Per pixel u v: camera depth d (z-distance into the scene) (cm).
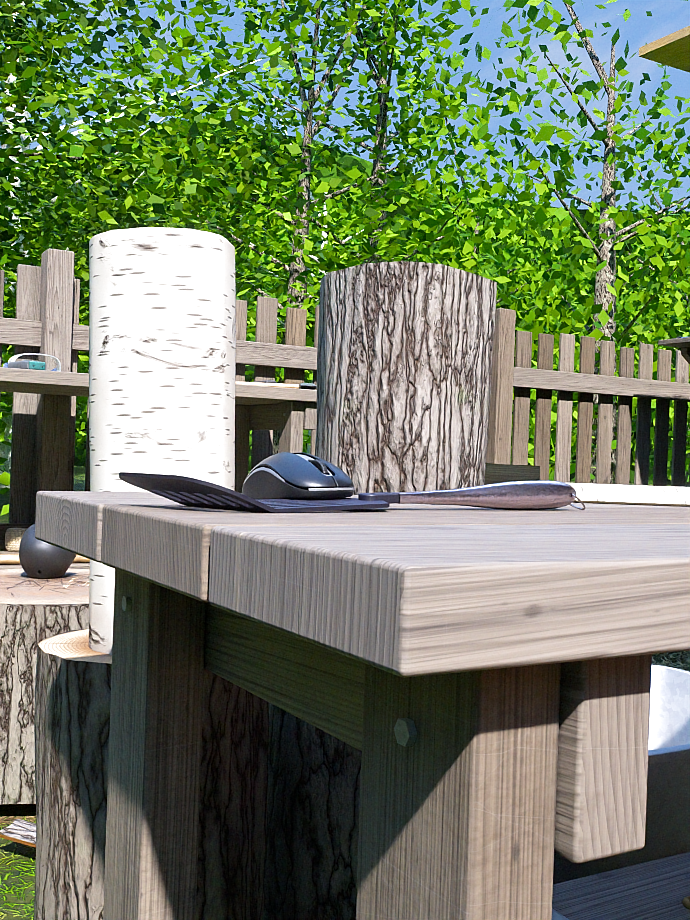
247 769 96.7
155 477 59.3
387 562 34.5
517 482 73.9
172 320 94.4
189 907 73.2
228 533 46.0
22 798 166.8
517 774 39.8
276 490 68.1
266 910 111.8
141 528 56.4
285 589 40.8
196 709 73.1
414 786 42.2
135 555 57.2
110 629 95.5
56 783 95.0
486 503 72.1
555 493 75.0
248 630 67.4
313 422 319.6
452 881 39.7
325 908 106.5
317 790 106.7
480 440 114.1
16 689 166.5
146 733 71.3
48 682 96.5
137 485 62.6
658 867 107.1
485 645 35.0
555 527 55.8
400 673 33.5
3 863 150.2
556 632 36.7
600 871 117.8
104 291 96.5
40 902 96.8
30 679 166.6
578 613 37.2
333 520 55.1
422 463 107.4
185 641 72.6
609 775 40.9
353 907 105.7
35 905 98.9
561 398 452.9
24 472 335.5
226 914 93.4
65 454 333.3
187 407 94.4
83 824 92.3
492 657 35.2
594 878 103.6
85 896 92.2
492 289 115.3
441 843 40.4
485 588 35.0
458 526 53.8
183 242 94.4
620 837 41.3
